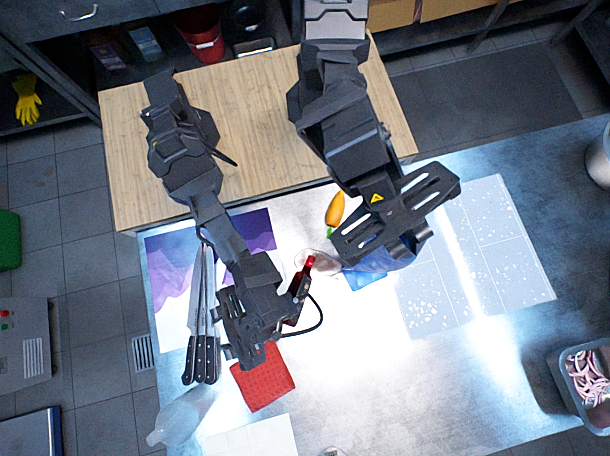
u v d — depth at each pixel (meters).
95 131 1.749
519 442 0.613
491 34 1.880
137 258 1.570
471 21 1.660
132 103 0.836
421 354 0.654
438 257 0.701
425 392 0.636
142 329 1.487
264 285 0.416
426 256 0.702
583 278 0.689
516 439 0.614
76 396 1.417
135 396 1.415
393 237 0.288
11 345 1.236
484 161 0.760
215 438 0.620
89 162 1.703
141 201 0.767
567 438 1.354
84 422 1.391
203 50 1.500
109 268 1.559
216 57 1.576
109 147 0.804
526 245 0.706
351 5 0.396
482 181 0.745
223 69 0.859
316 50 0.382
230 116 0.823
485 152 0.766
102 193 1.657
